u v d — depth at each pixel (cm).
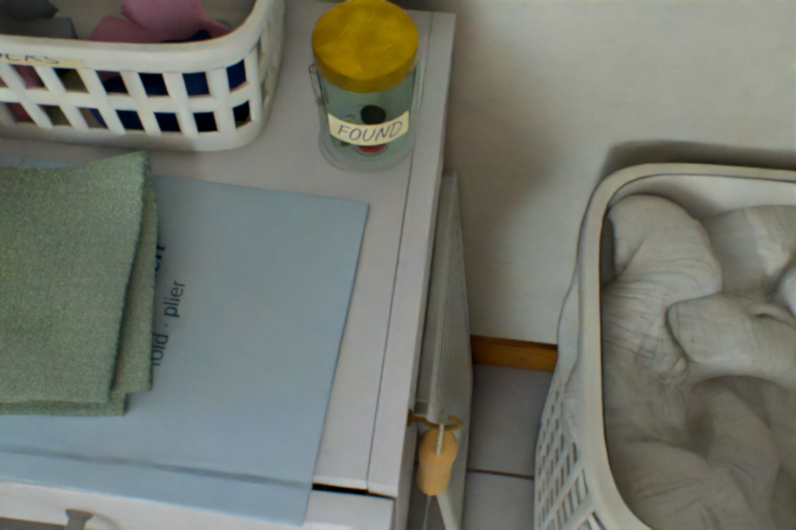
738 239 75.2
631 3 62.3
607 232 74.7
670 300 69.8
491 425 121.6
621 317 70.0
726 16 62.3
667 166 73.2
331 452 46.8
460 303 94.2
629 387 70.7
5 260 49.9
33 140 56.9
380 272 52.3
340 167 56.1
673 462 64.0
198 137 54.8
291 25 62.3
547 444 102.1
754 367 68.5
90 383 45.9
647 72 68.5
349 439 47.2
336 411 48.0
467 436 119.1
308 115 58.2
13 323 47.8
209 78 49.0
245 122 57.5
